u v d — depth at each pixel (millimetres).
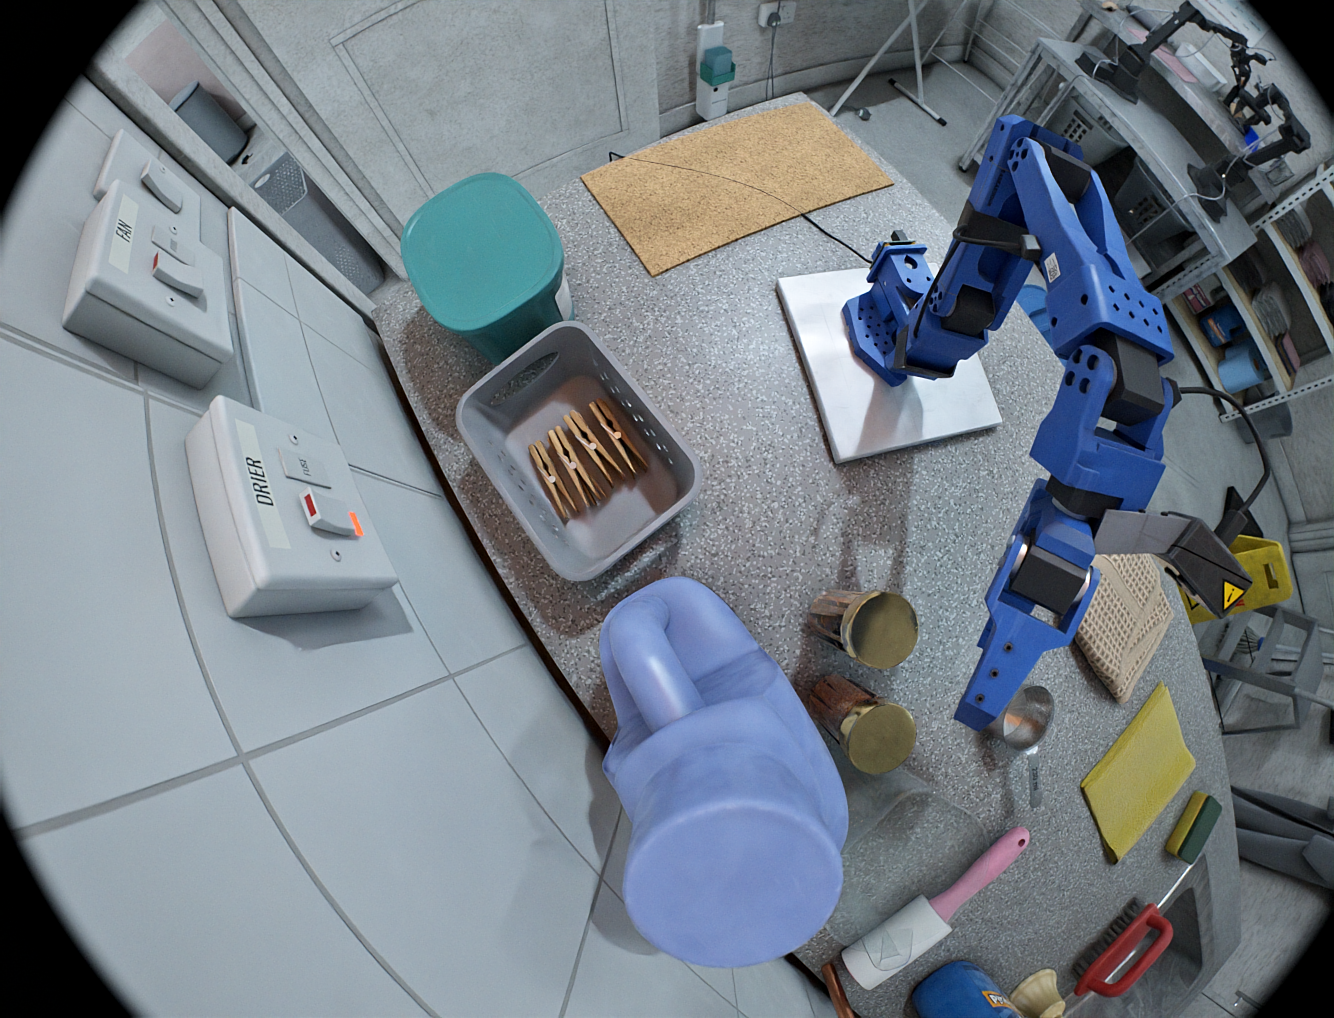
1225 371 1281
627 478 393
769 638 380
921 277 332
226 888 58
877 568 388
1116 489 148
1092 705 370
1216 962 283
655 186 436
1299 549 1258
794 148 447
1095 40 1009
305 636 148
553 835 218
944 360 325
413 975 87
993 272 251
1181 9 403
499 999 104
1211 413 1400
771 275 425
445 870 135
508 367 339
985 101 1615
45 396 55
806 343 400
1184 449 1369
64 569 54
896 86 1580
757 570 387
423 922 107
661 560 388
